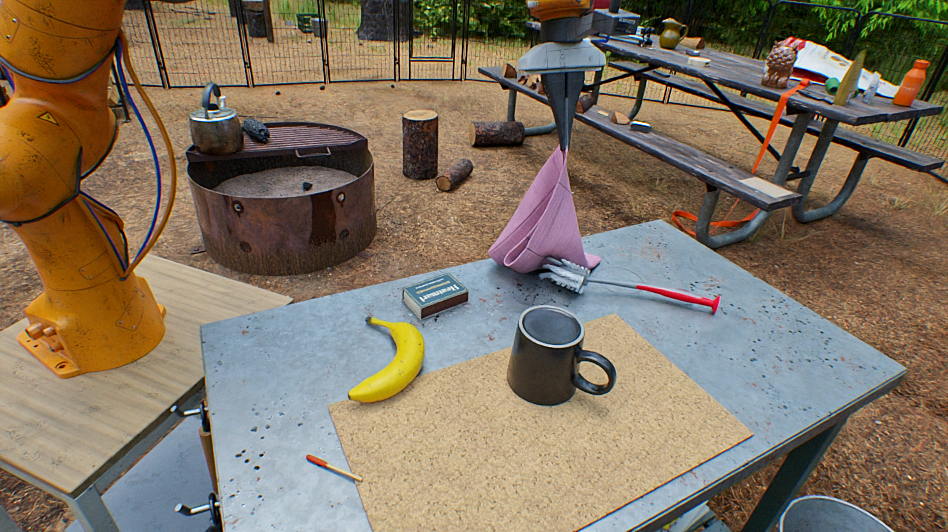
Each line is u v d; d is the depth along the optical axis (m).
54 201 0.623
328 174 2.633
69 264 0.689
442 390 0.640
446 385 0.647
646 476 0.552
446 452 0.563
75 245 0.681
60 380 0.750
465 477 0.538
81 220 0.669
